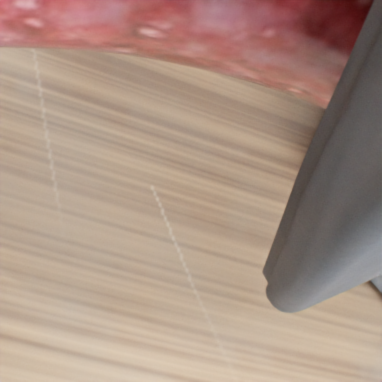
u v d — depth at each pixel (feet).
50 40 0.185
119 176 0.475
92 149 0.477
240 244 0.489
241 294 0.469
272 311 0.472
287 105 0.577
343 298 0.503
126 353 0.415
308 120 0.578
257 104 0.563
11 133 0.456
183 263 0.462
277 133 0.556
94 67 0.512
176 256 0.463
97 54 0.520
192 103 0.534
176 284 0.452
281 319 0.472
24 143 0.457
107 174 0.472
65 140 0.471
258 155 0.536
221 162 0.518
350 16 0.171
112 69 0.518
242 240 0.491
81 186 0.459
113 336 0.417
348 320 0.495
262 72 0.192
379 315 0.509
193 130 0.522
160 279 0.449
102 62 0.518
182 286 0.454
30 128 0.464
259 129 0.550
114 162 0.479
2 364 0.382
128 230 0.457
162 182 0.487
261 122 0.555
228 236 0.488
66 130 0.475
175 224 0.475
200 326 0.445
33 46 0.191
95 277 0.431
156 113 0.515
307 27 0.174
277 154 0.545
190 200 0.489
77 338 0.407
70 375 0.395
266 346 0.457
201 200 0.493
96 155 0.475
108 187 0.467
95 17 0.174
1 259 0.412
